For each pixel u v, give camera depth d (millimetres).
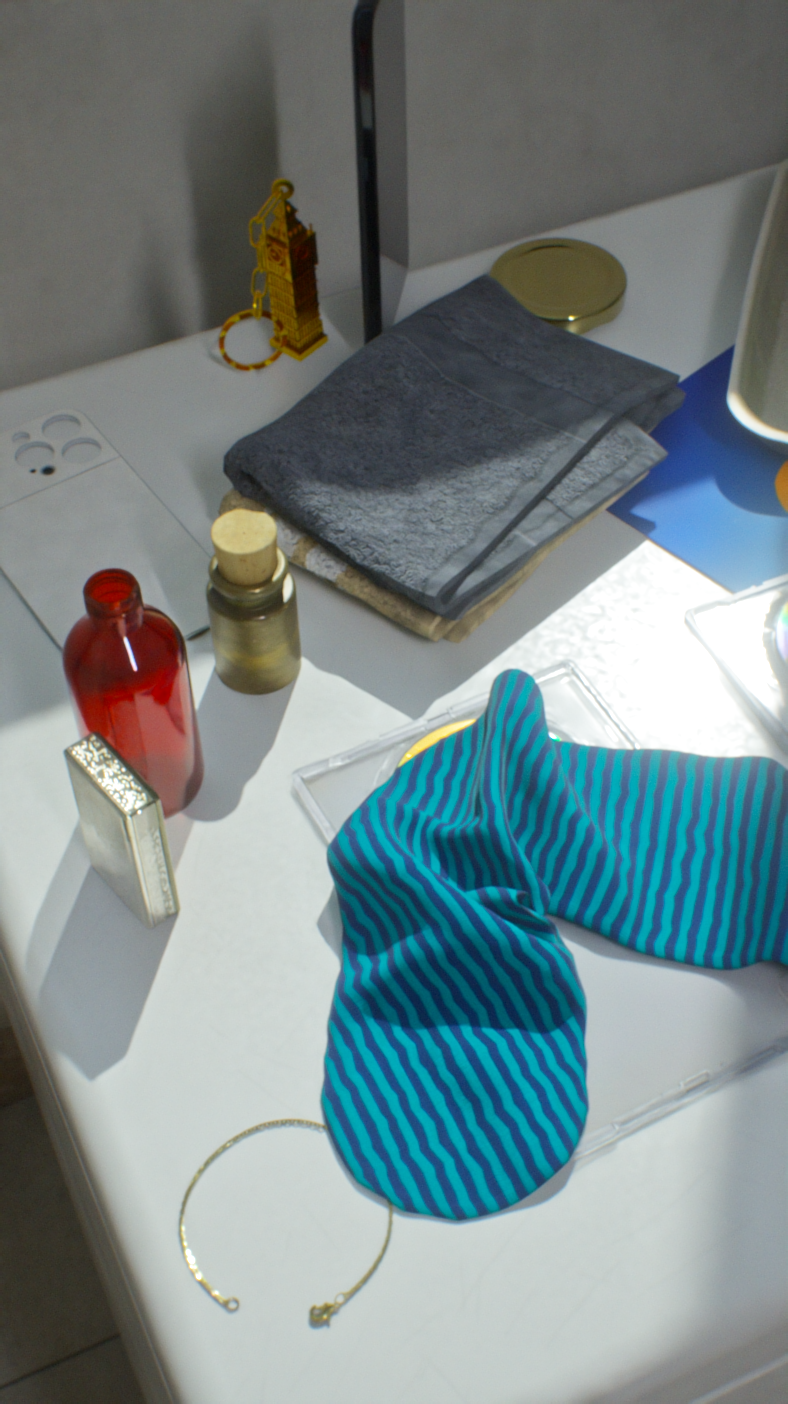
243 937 618
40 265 979
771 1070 580
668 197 913
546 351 786
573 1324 526
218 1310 531
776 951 589
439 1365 519
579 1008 587
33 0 874
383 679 696
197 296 1039
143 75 927
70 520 755
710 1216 547
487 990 586
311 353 831
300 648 694
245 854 641
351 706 687
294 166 1006
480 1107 567
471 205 1080
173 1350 527
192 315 1047
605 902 611
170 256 1012
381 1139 563
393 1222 548
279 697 691
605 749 663
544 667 698
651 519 751
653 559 737
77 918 624
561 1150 555
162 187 978
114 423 800
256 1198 554
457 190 1068
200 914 624
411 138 1027
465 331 781
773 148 1155
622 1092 575
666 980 602
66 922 623
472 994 587
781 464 772
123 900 627
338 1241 544
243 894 630
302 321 816
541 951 582
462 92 1020
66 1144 763
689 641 706
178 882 634
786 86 1123
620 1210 549
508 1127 561
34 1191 1470
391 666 700
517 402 754
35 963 614
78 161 945
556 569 734
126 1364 1374
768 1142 563
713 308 848
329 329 843
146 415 804
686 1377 531
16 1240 1442
